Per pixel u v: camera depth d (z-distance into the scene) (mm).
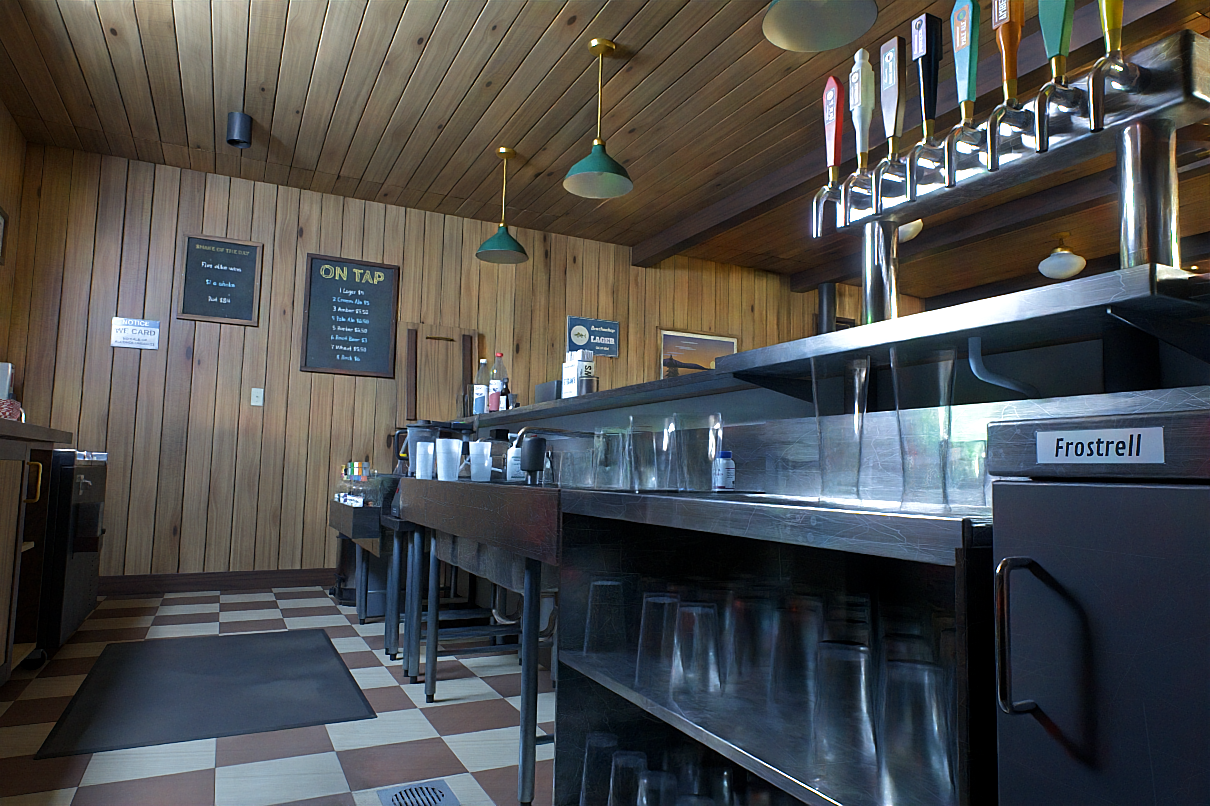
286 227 5185
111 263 4707
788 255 6562
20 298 4487
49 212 4580
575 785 1506
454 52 3483
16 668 2939
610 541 1577
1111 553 594
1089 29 3022
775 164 4655
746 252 6499
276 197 5169
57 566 2919
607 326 6249
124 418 4683
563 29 3284
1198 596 540
